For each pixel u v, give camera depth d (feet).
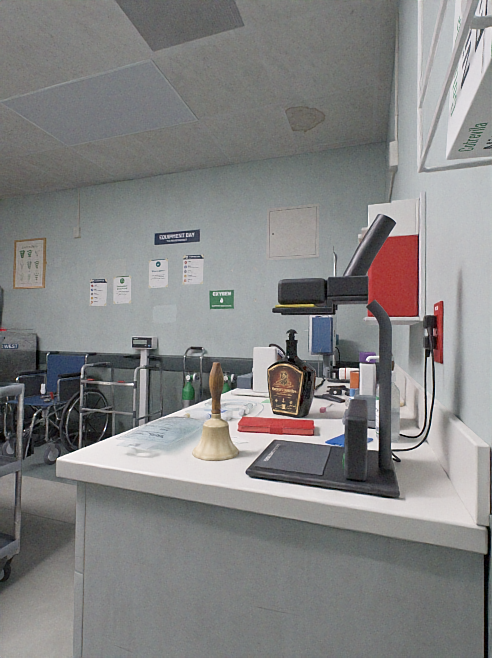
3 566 5.162
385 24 5.915
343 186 9.717
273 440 2.203
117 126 8.892
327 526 1.506
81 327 12.471
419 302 2.811
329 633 1.493
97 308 12.270
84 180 12.114
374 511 1.419
